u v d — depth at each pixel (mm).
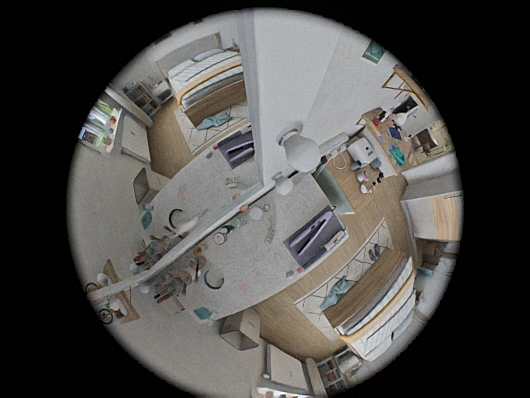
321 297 1259
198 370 280
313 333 1193
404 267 758
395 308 671
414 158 1465
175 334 440
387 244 1302
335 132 398
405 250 1281
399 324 595
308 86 69
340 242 590
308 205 609
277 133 126
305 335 1193
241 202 344
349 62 68
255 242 595
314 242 590
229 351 649
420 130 968
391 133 552
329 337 1163
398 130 535
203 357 421
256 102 73
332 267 1302
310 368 789
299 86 66
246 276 579
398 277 747
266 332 1213
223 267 583
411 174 1190
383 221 1337
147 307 423
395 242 1305
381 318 648
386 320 653
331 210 581
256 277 578
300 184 618
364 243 1317
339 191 667
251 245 593
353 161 631
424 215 899
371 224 1342
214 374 316
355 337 641
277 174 280
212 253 590
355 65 73
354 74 96
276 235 597
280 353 961
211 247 593
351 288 1245
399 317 597
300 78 58
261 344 1040
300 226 600
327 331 1183
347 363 670
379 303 715
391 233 1322
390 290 724
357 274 1276
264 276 579
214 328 802
